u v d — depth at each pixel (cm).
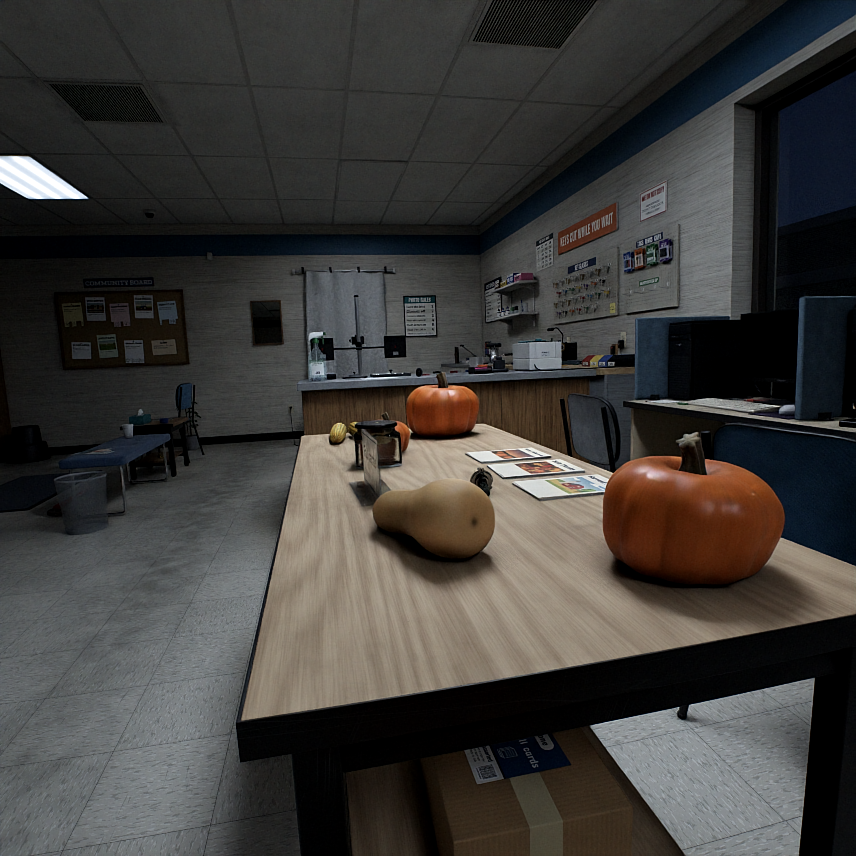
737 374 267.1
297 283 680.6
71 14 250.4
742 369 256.0
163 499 408.3
